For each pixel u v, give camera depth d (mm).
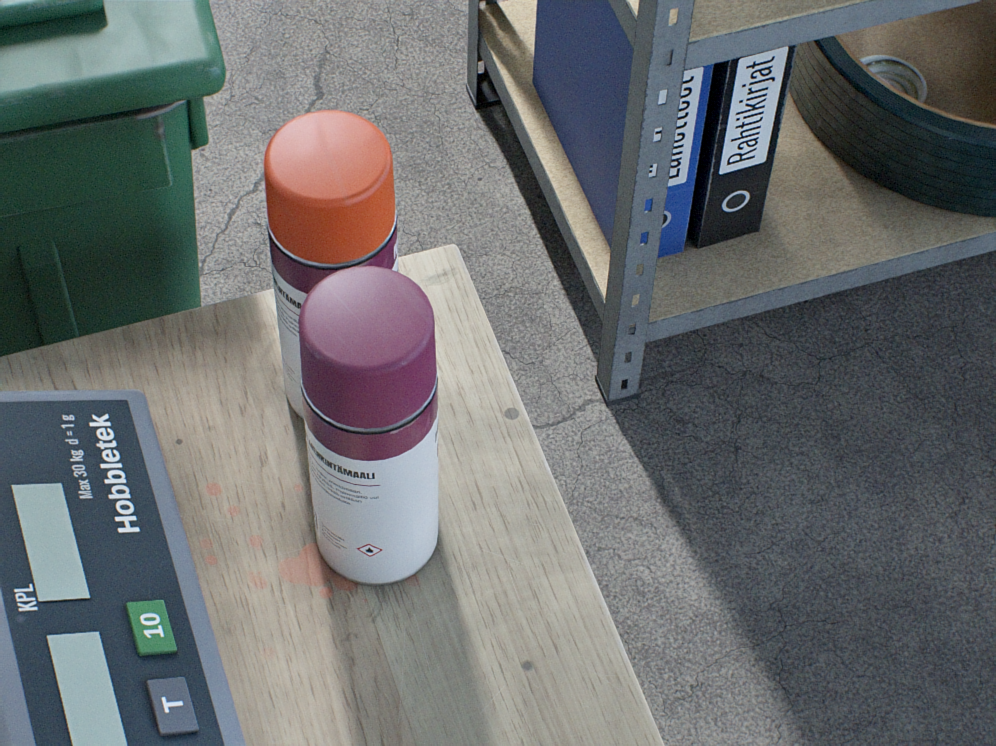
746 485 2169
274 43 2529
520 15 2372
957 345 2283
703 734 2000
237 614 1056
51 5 1137
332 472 983
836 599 2091
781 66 1971
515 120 2305
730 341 2279
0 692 942
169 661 989
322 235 980
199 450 1113
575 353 2264
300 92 2482
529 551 1081
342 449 960
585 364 2256
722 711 2015
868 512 2153
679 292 2141
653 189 1930
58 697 951
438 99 2481
